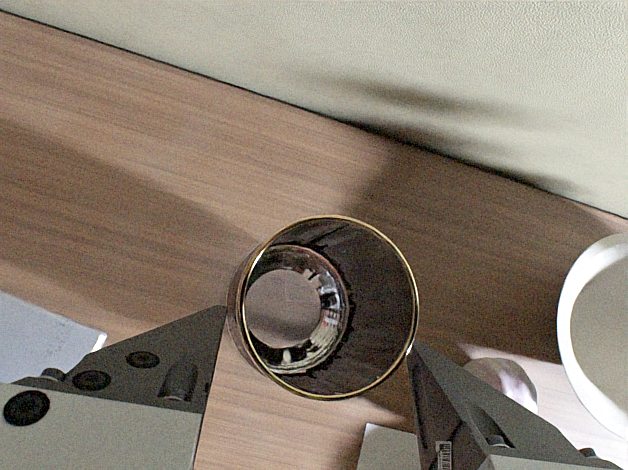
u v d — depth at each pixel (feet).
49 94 0.939
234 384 0.909
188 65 1.015
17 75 0.934
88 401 0.311
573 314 1.052
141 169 0.948
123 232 0.920
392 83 0.879
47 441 0.282
